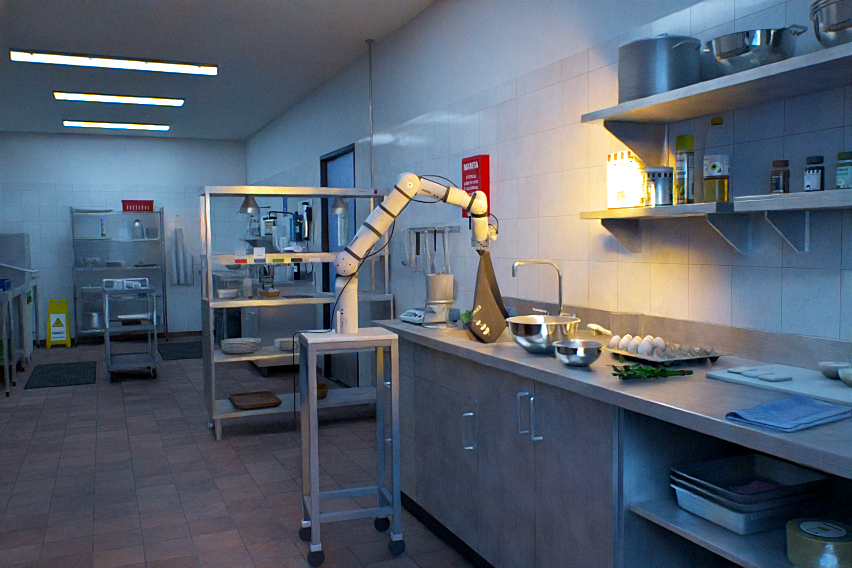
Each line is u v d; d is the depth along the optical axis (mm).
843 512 1937
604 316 3092
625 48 2488
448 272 4526
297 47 5600
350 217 6450
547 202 3496
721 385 1999
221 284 8905
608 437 2034
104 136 9926
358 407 5846
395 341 3031
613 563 2038
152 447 4773
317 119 7107
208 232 4885
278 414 5643
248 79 6678
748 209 2160
